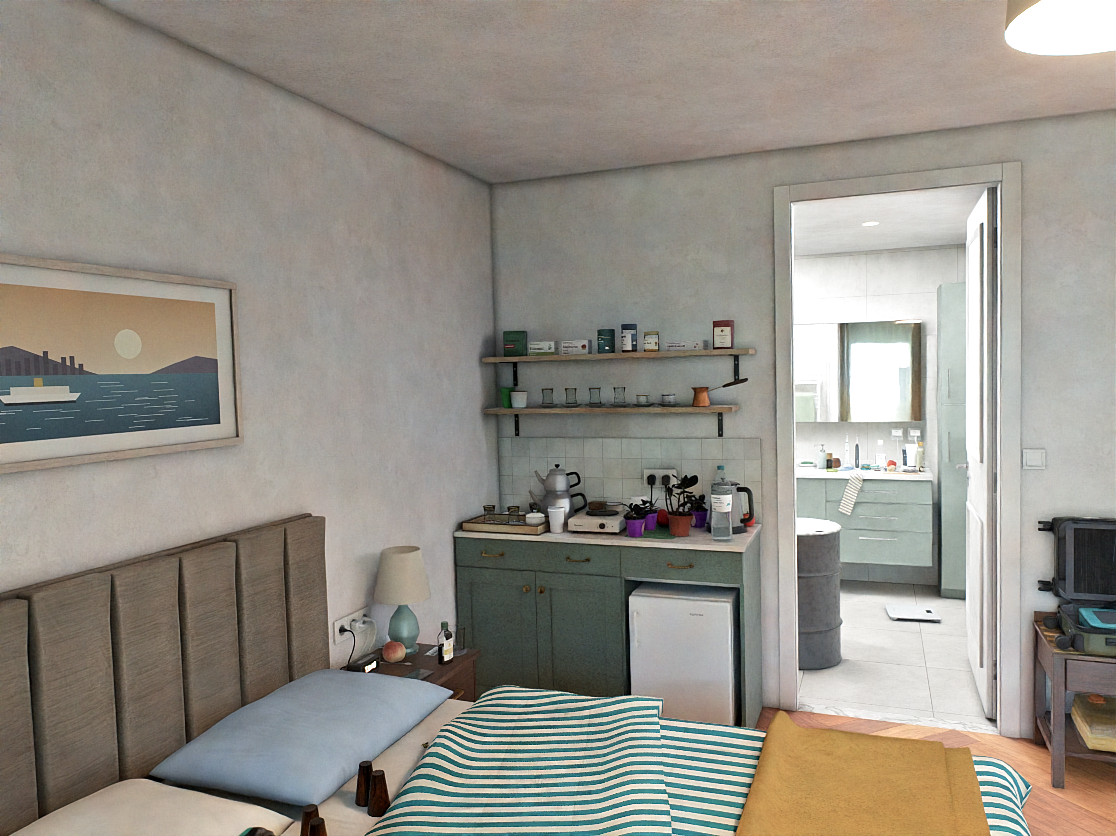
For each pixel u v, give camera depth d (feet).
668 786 6.568
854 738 7.060
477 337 13.594
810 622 14.360
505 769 6.704
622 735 7.169
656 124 10.889
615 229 13.334
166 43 7.682
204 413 8.019
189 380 7.847
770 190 12.418
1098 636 9.912
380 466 10.932
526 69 8.792
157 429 7.496
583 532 12.426
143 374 7.357
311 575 9.148
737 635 11.811
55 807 6.310
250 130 8.704
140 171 7.403
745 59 8.677
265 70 8.621
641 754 6.764
